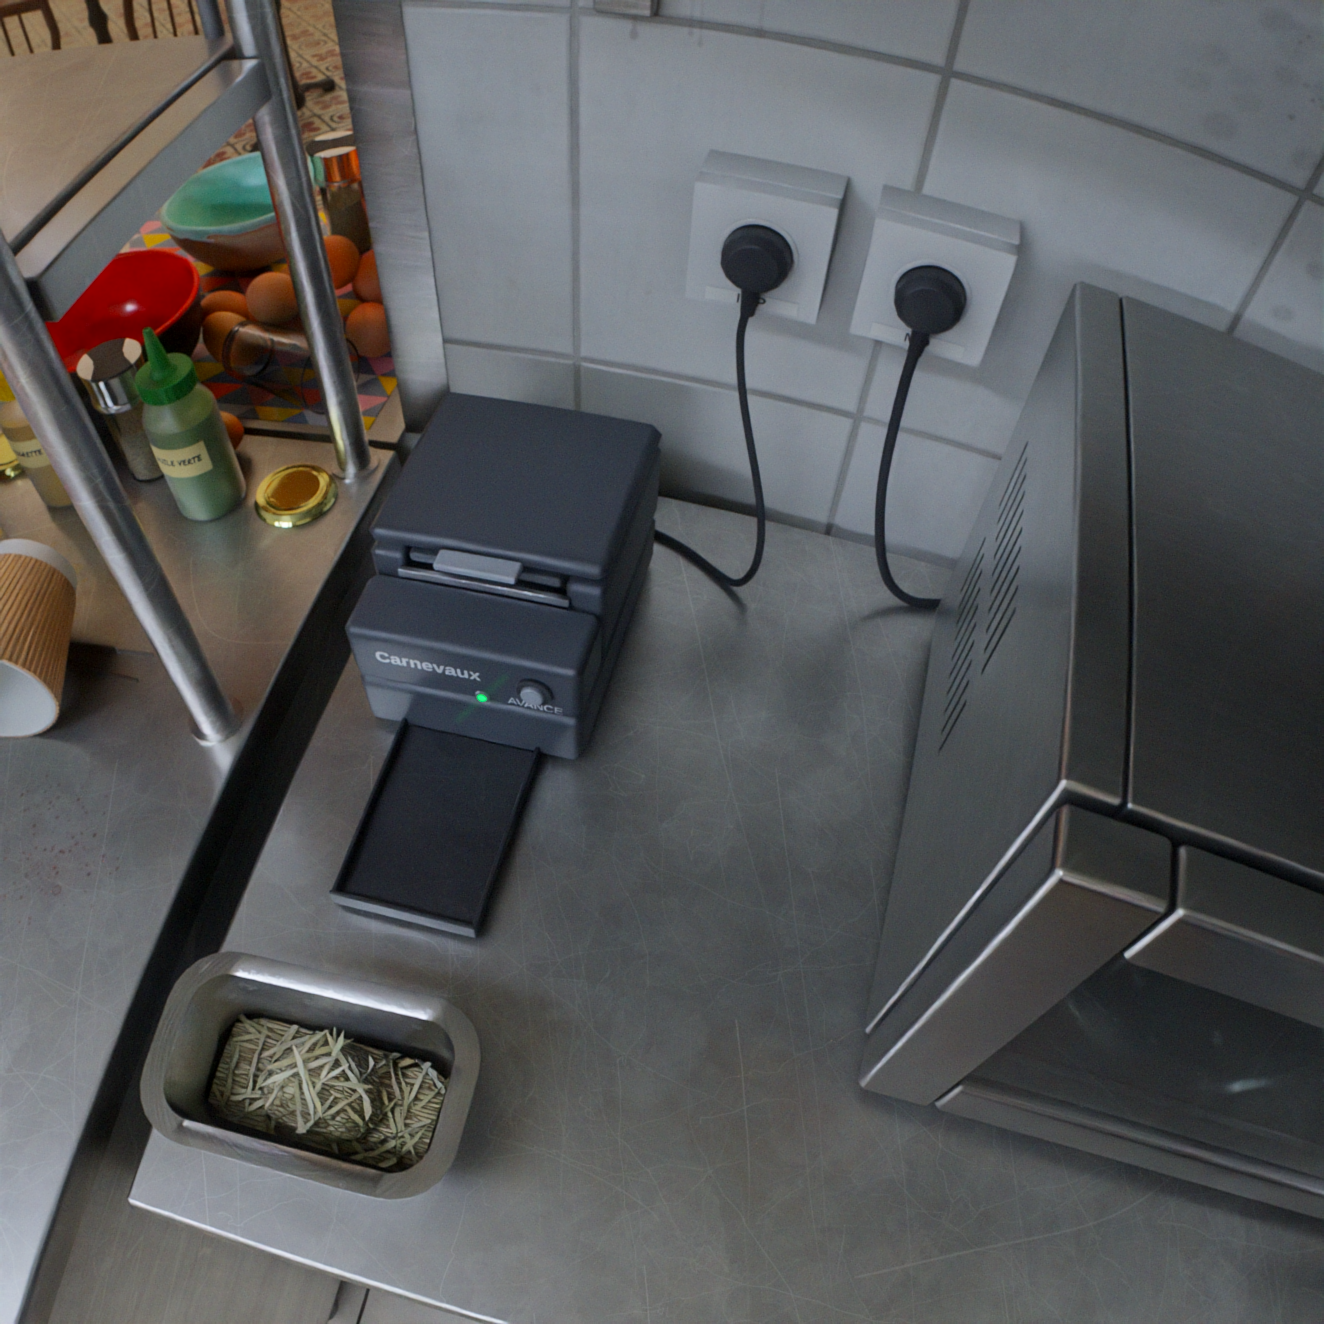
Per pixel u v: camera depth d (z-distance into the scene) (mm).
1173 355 384
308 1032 574
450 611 562
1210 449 365
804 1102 584
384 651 571
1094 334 386
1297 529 354
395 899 609
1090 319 389
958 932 419
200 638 676
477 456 560
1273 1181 510
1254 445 368
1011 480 487
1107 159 390
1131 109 359
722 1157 576
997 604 466
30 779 646
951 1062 489
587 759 645
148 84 384
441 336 632
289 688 688
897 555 697
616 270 553
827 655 669
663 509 706
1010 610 435
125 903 619
